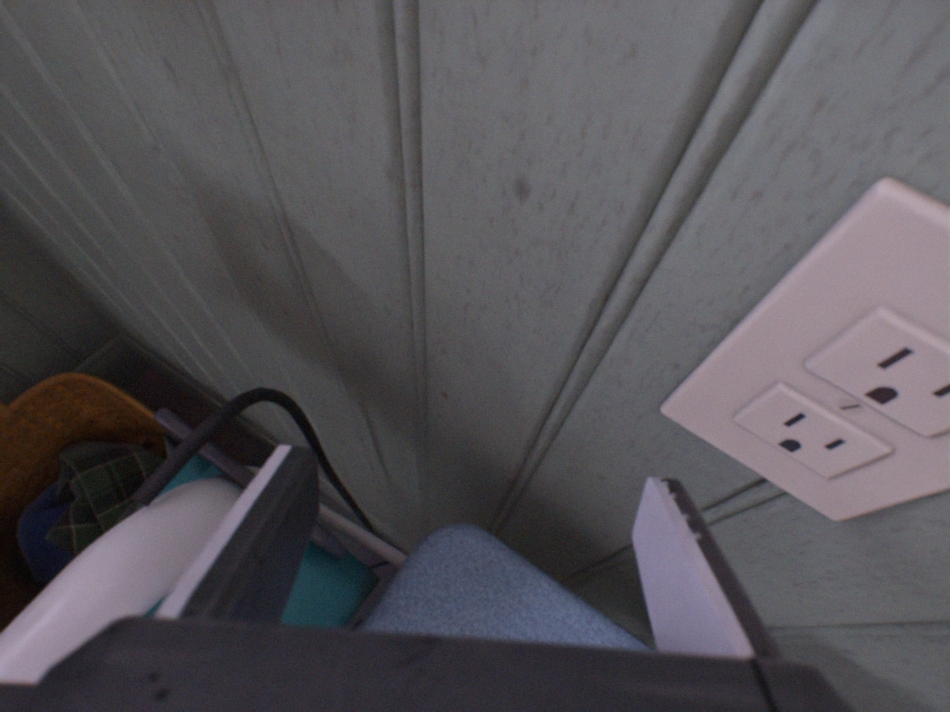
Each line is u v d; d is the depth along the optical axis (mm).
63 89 316
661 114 124
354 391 451
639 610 456
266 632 72
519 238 184
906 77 95
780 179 120
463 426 361
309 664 69
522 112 145
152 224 419
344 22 157
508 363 257
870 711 328
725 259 143
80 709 62
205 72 218
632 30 114
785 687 73
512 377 266
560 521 396
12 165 538
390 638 73
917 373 128
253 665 68
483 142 161
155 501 210
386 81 166
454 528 323
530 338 229
